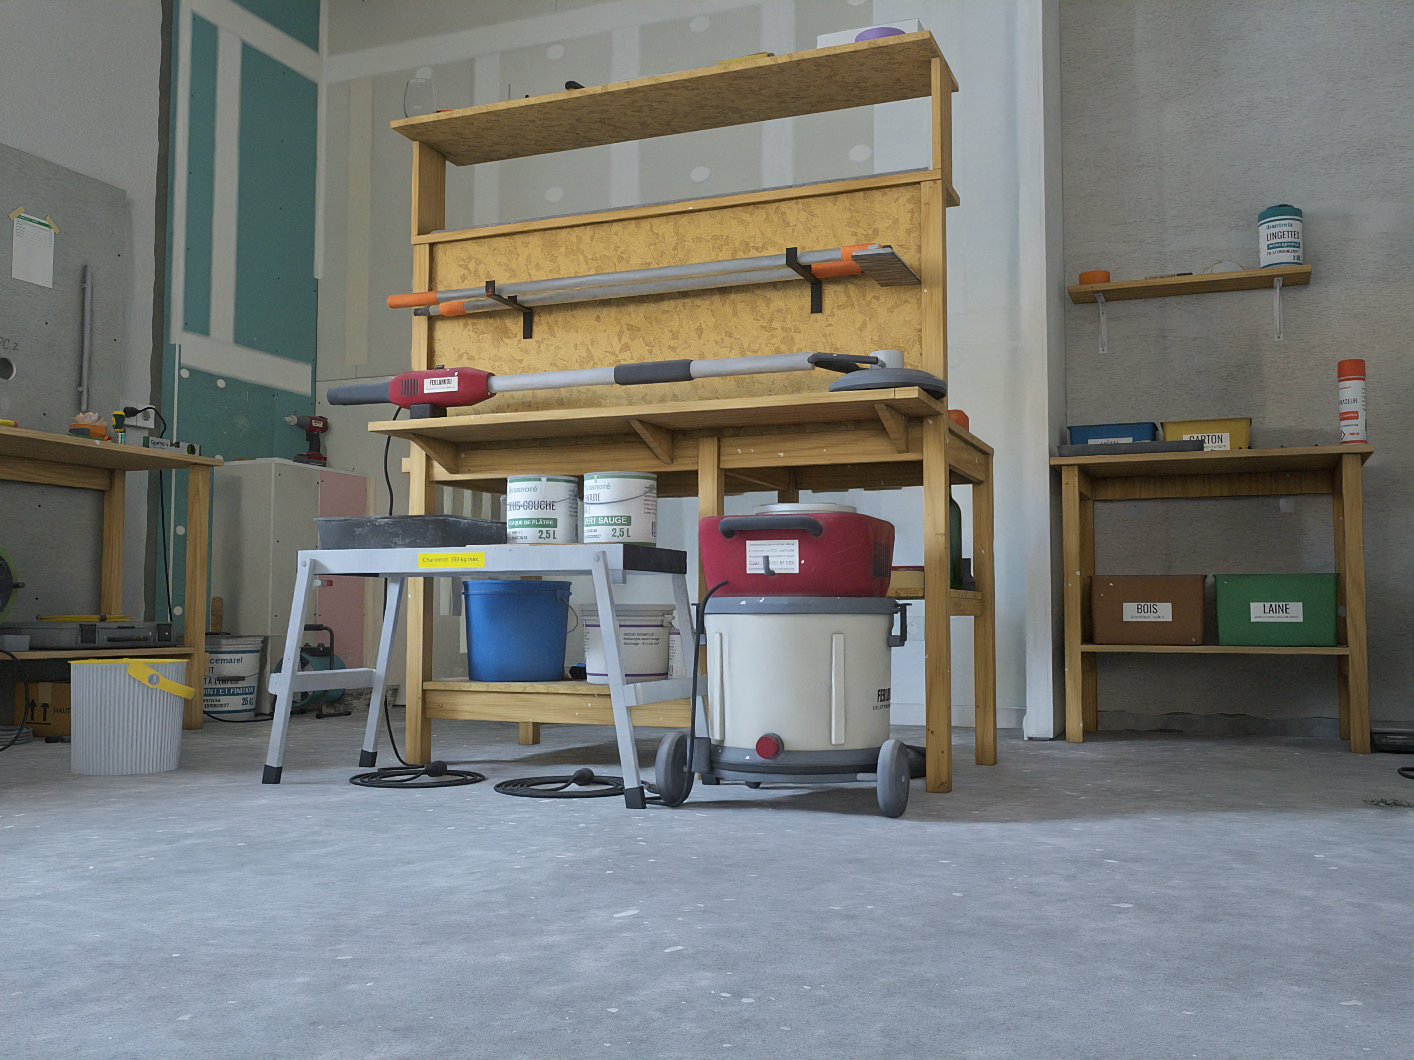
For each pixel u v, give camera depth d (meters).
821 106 3.038
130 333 4.536
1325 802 2.549
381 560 2.746
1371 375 3.933
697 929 1.508
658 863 1.909
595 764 3.173
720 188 4.716
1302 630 3.556
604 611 2.495
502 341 3.152
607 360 3.041
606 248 3.060
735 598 2.422
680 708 2.915
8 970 1.329
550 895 1.690
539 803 2.515
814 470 3.397
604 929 1.508
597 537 2.715
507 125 3.160
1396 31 3.965
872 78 2.879
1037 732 3.789
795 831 2.194
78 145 4.350
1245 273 3.926
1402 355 3.904
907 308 2.777
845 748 2.384
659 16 4.852
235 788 2.723
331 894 1.693
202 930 1.499
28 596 4.052
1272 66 4.093
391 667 5.123
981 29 4.388
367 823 2.270
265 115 5.107
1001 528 4.260
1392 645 3.867
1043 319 3.855
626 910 1.605
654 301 3.004
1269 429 4.031
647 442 2.876
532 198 5.012
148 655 4.247
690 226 2.981
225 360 4.872
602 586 2.500
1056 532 3.952
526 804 2.501
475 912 1.592
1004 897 1.683
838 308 2.835
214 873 1.829
